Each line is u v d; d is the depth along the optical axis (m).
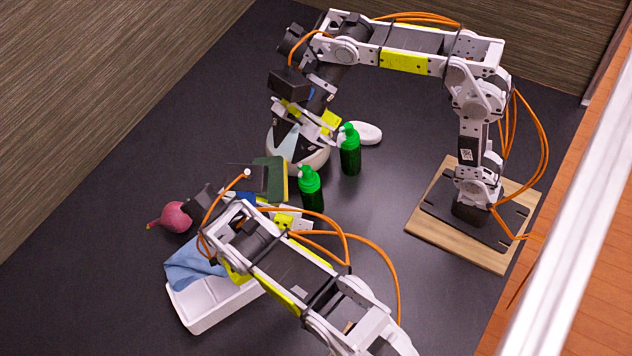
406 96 1.401
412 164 1.282
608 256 1.954
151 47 1.373
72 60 1.182
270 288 0.684
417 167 1.276
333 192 1.261
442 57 0.821
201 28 1.511
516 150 1.274
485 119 0.888
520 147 1.278
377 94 1.414
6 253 1.244
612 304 1.858
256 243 0.747
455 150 1.292
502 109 0.854
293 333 1.085
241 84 1.484
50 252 1.248
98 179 1.351
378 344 0.637
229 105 1.445
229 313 1.115
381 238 1.183
